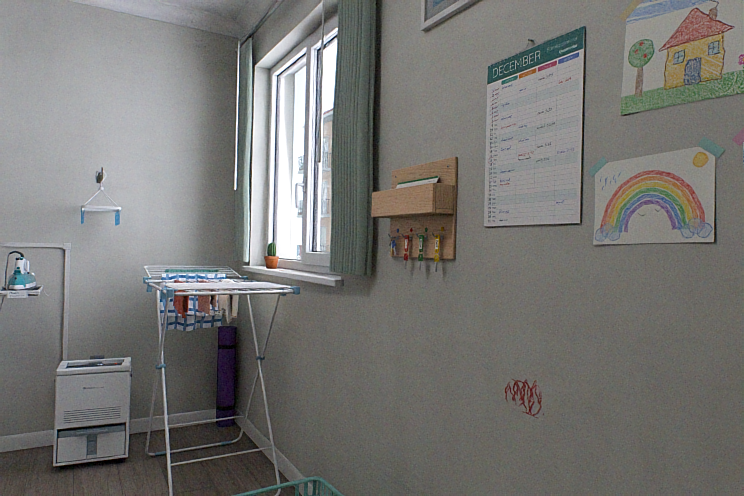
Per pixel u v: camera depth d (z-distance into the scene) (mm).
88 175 3023
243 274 3360
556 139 1191
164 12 3198
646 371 1000
